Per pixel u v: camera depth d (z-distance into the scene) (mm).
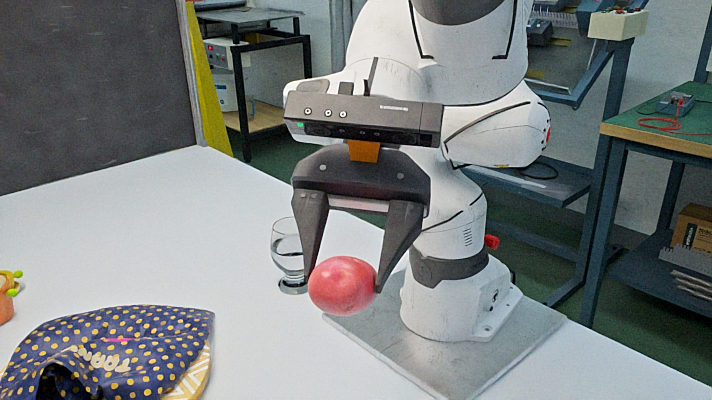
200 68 2906
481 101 546
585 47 2008
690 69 2182
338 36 3609
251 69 4428
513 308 939
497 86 529
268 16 3509
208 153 1694
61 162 1518
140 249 1178
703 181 2273
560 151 2696
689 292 1958
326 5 3571
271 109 4093
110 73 1528
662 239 2298
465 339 876
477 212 808
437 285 851
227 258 1139
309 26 3756
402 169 468
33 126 1444
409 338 883
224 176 1529
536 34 2068
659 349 1971
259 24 3877
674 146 1594
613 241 2635
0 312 940
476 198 812
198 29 2907
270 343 899
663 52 2233
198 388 775
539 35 2063
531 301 966
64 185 1491
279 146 3939
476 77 519
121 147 1611
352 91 454
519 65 527
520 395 789
